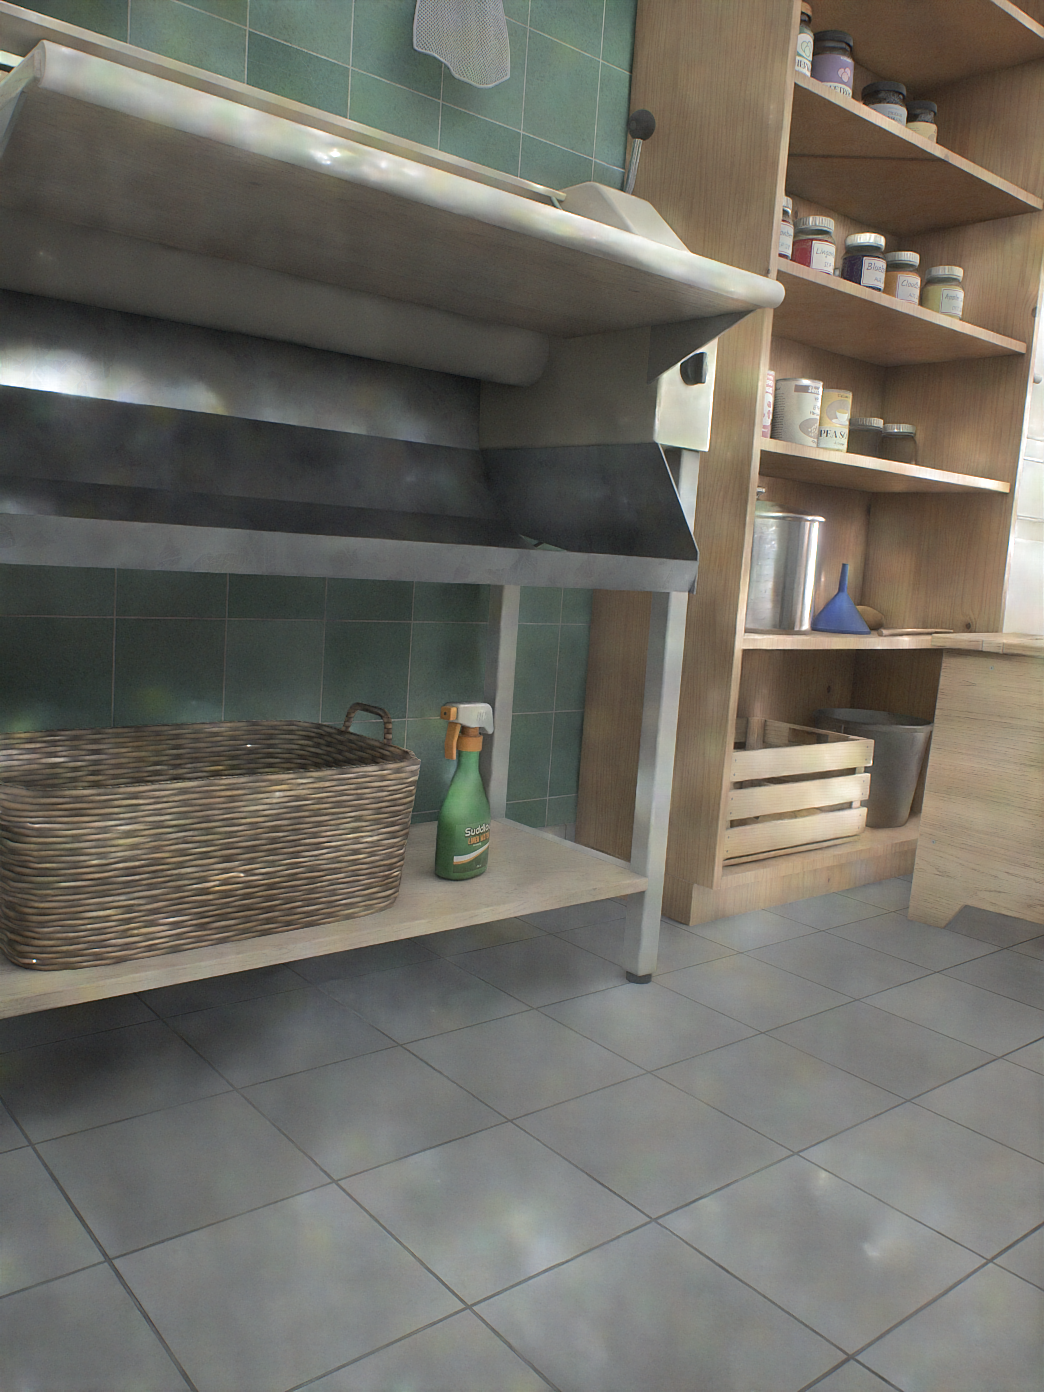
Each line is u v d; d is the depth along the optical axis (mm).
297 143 838
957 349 2117
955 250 2217
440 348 1391
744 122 1637
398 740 1711
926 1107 1210
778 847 1859
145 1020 1292
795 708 2309
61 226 1091
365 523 1414
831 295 1771
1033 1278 923
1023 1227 996
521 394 1562
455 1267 887
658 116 1768
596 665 1909
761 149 1614
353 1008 1365
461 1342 804
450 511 1556
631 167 1536
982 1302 888
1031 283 2102
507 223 976
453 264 1132
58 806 1007
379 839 1241
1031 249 2100
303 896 1192
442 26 1592
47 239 1082
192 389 1361
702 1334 829
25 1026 1256
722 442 1684
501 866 1486
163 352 1334
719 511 1691
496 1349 799
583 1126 1120
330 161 859
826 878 1981
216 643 1502
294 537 986
